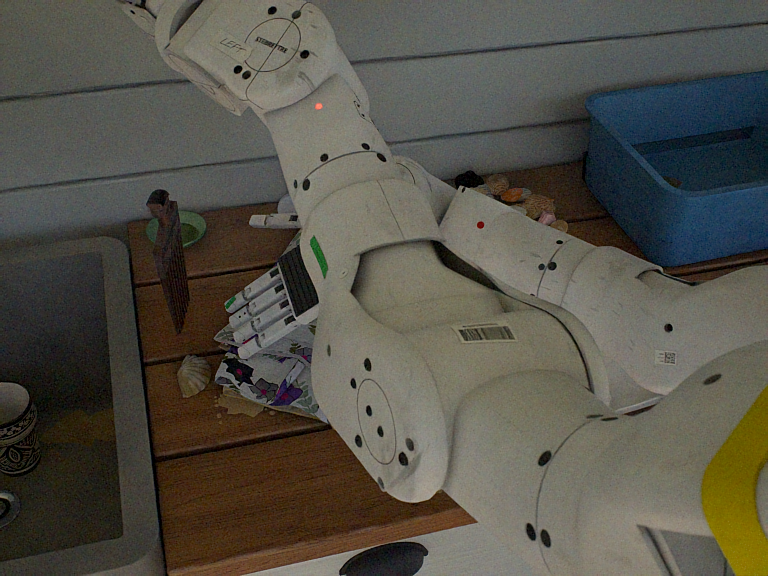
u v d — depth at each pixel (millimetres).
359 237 556
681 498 282
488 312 552
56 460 1318
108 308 1160
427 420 446
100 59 1162
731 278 672
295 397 1044
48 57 1142
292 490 970
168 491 964
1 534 1221
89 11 1119
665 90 1387
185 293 1159
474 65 1320
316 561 984
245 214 1341
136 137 1247
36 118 1190
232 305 1031
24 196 1258
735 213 1229
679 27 1375
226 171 1321
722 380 324
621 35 1372
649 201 1240
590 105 1337
